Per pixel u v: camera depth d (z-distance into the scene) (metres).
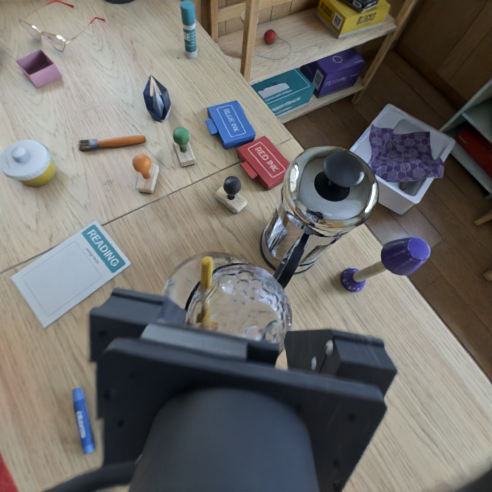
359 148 1.353
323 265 0.464
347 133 1.555
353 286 0.440
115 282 0.431
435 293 1.252
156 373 0.095
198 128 0.549
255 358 0.110
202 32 0.653
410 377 0.410
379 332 0.431
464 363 0.422
